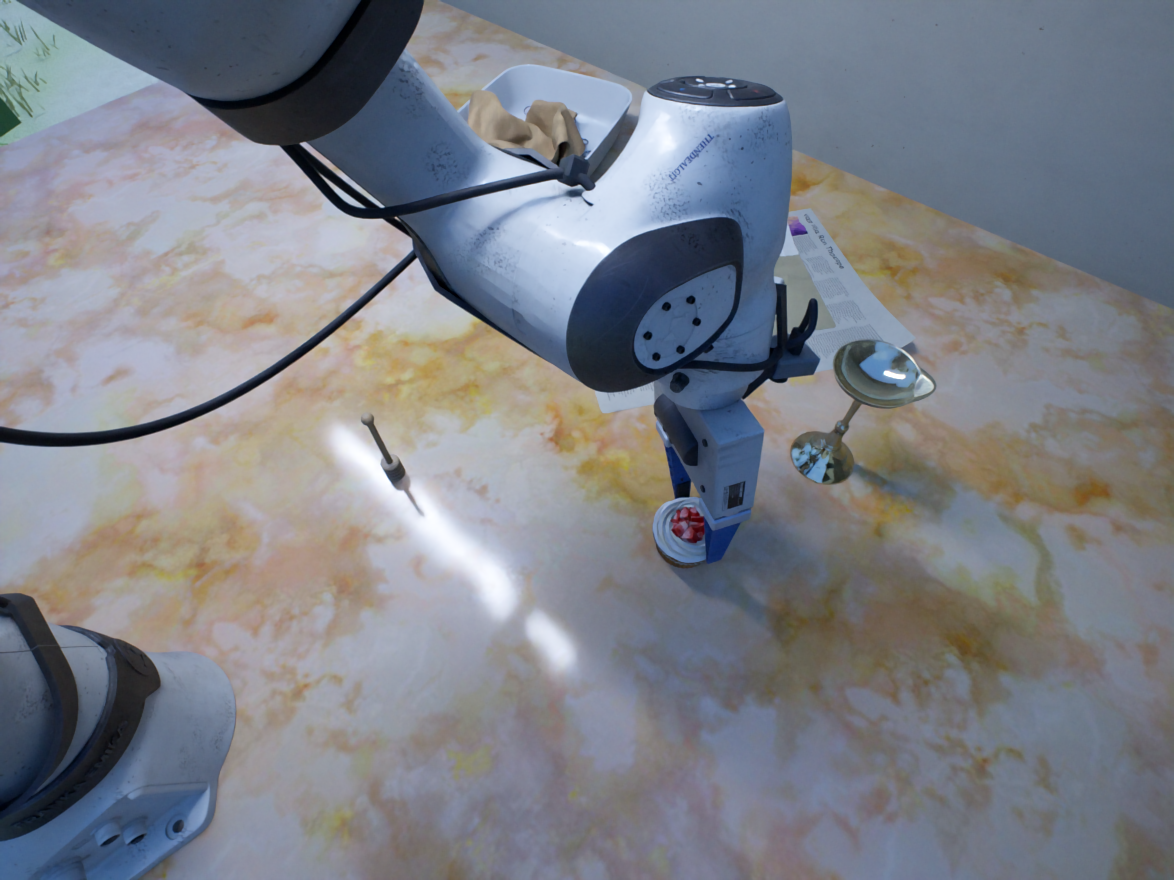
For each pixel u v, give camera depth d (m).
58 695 0.351
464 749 0.499
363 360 0.737
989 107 0.951
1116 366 0.711
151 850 0.457
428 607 0.566
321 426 0.683
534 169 0.334
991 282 0.792
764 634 0.547
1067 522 0.602
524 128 0.912
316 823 0.472
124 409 0.702
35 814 0.373
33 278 0.830
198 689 0.492
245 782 0.489
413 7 0.196
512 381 0.714
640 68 1.344
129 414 0.697
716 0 1.134
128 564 0.595
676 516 0.567
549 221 0.291
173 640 0.553
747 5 1.101
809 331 0.414
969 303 0.772
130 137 1.023
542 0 1.407
